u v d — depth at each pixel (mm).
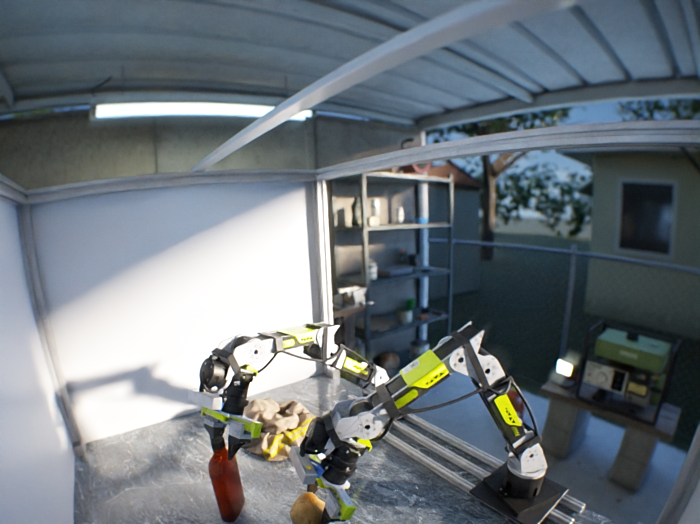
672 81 1325
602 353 1715
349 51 1672
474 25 266
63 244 946
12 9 767
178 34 1318
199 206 1162
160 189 1076
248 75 1924
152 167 1970
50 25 953
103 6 952
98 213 985
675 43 991
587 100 1810
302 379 1565
